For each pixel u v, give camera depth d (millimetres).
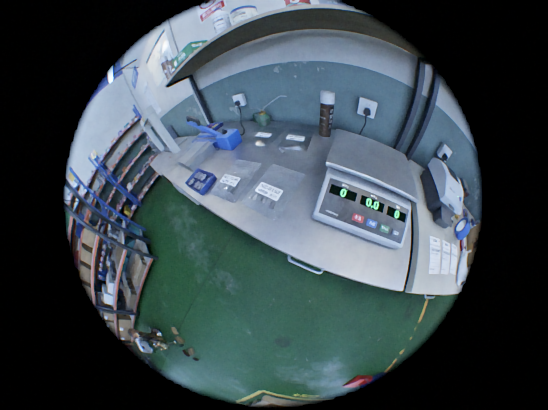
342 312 631
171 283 933
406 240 216
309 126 604
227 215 374
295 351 477
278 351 496
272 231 324
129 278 754
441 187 148
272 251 1055
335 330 541
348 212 258
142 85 551
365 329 445
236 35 157
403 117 262
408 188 191
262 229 332
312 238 296
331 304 702
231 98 662
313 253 275
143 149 1598
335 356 343
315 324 623
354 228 246
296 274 911
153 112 505
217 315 746
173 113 1036
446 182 119
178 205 1583
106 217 534
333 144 310
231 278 958
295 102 540
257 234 326
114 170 1156
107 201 993
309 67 331
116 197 1349
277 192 366
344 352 346
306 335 572
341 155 281
